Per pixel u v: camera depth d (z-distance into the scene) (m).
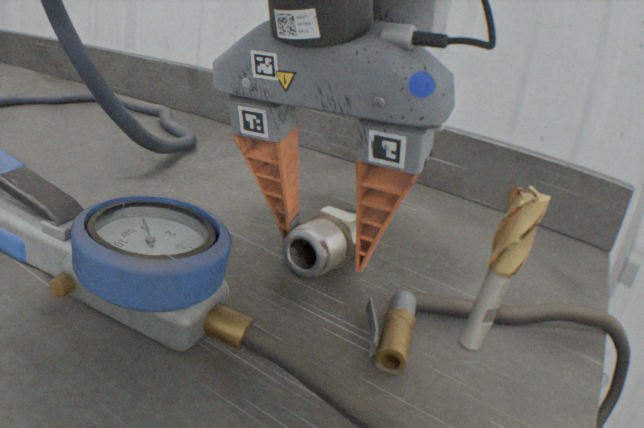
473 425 0.203
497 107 0.448
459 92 0.470
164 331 0.245
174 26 0.715
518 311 0.264
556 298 0.293
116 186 0.435
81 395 0.222
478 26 0.440
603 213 0.349
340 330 0.268
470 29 0.442
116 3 0.786
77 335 0.259
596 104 0.374
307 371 0.212
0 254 0.328
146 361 0.244
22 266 0.317
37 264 0.307
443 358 0.245
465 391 0.223
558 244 0.363
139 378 0.233
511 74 0.430
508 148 0.400
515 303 0.289
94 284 0.242
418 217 0.401
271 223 0.382
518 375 0.231
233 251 0.342
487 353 0.248
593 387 0.216
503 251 0.225
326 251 0.295
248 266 0.325
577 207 0.365
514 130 0.438
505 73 0.434
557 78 0.398
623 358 0.250
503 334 0.262
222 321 0.244
